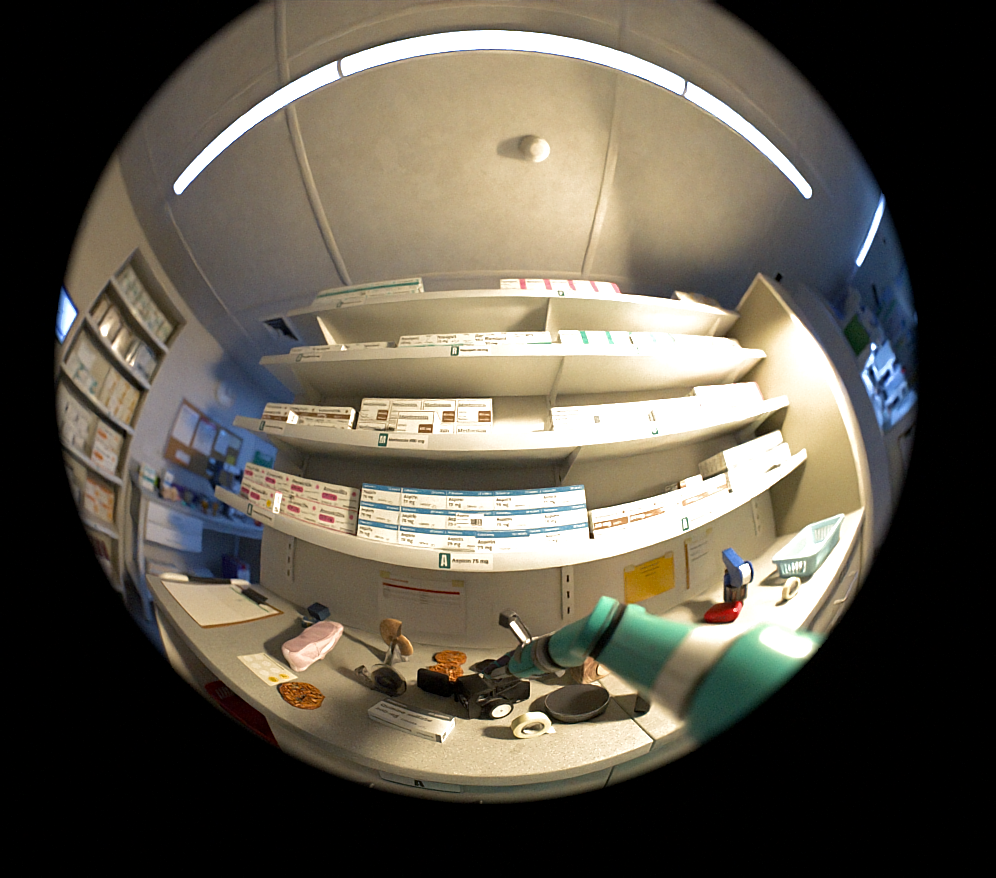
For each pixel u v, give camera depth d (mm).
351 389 781
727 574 274
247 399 1756
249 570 931
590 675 182
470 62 358
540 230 921
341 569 490
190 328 1021
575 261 1039
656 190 691
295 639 171
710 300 862
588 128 542
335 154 578
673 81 248
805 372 391
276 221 739
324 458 696
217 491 364
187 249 617
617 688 129
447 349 635
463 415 649
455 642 385
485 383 750
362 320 839
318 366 667
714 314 773
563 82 405
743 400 559
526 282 891
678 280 1055
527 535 398
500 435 500
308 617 316
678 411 537
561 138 592
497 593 479
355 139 549
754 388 647
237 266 862
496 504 490
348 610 411
